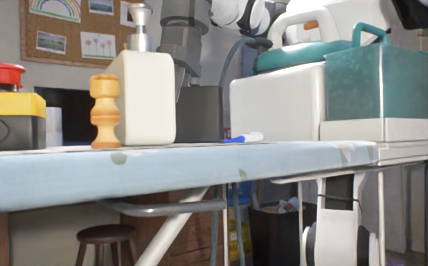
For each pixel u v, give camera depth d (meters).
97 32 2.172
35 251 1.951
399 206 2.713
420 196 2.753
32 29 1.949
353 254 0.902
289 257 1.953
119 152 0.264
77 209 2.093
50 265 1.997
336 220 0.957
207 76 2.704
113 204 0.314
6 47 1.881
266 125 0.709
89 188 0.240
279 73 0.684
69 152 0.277
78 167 0.236
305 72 0.635
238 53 2.888
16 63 1.909
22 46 1.912
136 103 0.401
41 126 0.361
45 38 1.988
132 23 2.315
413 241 2.788
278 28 0.829
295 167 0.373
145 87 0.406
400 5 0.953
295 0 1.017
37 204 0.222
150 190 0.271
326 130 0.603
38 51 1.966
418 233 2.769
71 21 2.078
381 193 0.518
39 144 0.349
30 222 1.938
